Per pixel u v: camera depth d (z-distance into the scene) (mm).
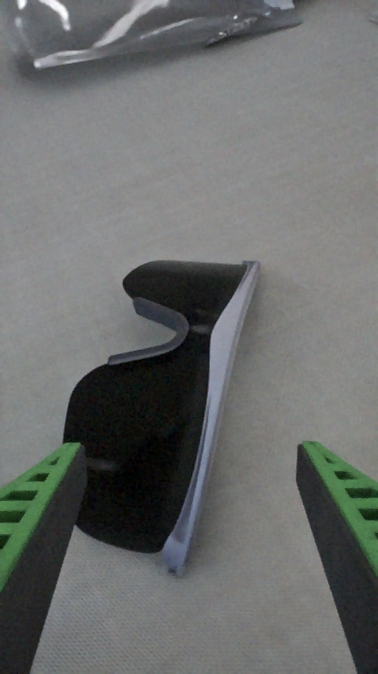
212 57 401
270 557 170
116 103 370
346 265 249
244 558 170
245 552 171
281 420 200
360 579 82
